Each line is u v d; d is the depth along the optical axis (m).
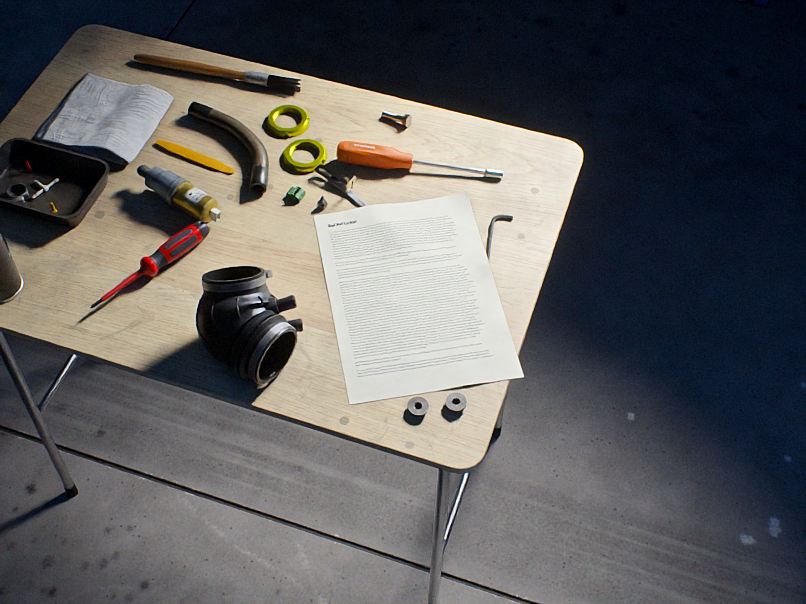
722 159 2.498
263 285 1.276
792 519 1.952
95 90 1.576
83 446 2.028
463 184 1.484
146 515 1.944
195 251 1.408
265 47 2.720
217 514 1.947
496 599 1.856
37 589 1.859
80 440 2.036
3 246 1.302
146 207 1.453
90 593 1.855
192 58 1.636
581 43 2.741
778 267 2.306
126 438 2.039
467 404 1.271
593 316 2.223
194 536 1.921
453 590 1.865
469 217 1.446
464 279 1.383
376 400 1.273
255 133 1.540
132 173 1.490
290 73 1.618
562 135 2.541
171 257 1.379
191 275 1.384
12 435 2.041
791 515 1.957
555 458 2.023
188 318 1.342
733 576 1.886
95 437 2.040
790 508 1.965
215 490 1.976
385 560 1.897
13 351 2.156
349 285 1.375
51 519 1.938
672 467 2.014
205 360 1.305
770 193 2.435
